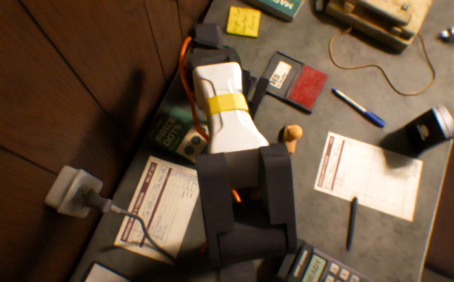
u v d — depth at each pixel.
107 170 0.718
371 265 0.731
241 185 0.381
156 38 0.693
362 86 0.852
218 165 0.331
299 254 0.677
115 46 0.549
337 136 0.813
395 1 0.875
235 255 0.354
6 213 0.448
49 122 0.460
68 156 0.543
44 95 0.429
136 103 0.725
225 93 0.427
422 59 0.876
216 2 0.917
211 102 0.413
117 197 0.766
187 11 0.807
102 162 0.678
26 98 0.399
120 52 0.572
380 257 0.736
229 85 0.440
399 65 0.870
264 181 0.344
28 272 0.566
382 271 0.728
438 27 0.904
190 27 0.874
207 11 0.963
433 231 1.027
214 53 0.506
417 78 0.860
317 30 0.896
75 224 0.672
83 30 0.453
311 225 0.753
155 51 0.714
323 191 0.775
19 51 0.361
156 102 0.846
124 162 0.796
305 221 0.756
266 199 0.348
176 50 0.838
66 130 0.508
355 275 0.693
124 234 0.740
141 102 0.750
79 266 0.723
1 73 0.349
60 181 0.534
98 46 0.502
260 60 0.869
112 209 0.591
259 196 0.758
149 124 0.860
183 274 0.712
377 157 0.799
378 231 0.752
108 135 0.654
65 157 0.536
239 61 0.513
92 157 0.626
